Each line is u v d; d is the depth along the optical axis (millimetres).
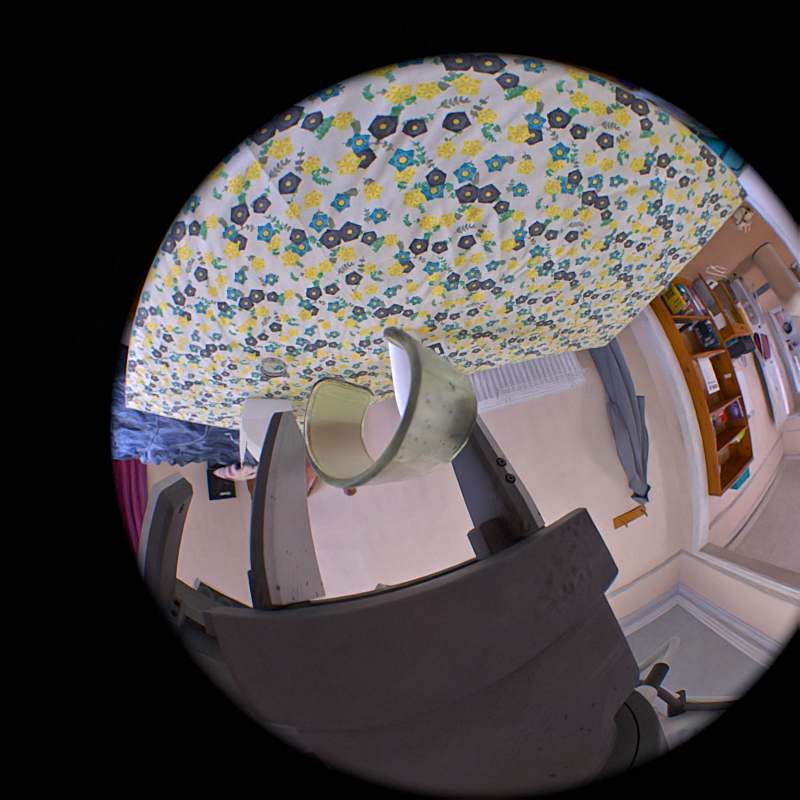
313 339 281
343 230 132
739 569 410
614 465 1173
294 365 316
